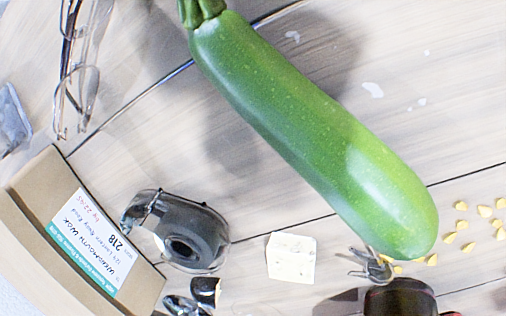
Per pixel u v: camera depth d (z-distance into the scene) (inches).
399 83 6.89
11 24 4.49
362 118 7.38
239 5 5.63
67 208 7.22
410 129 7.59
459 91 7.02
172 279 11.32
